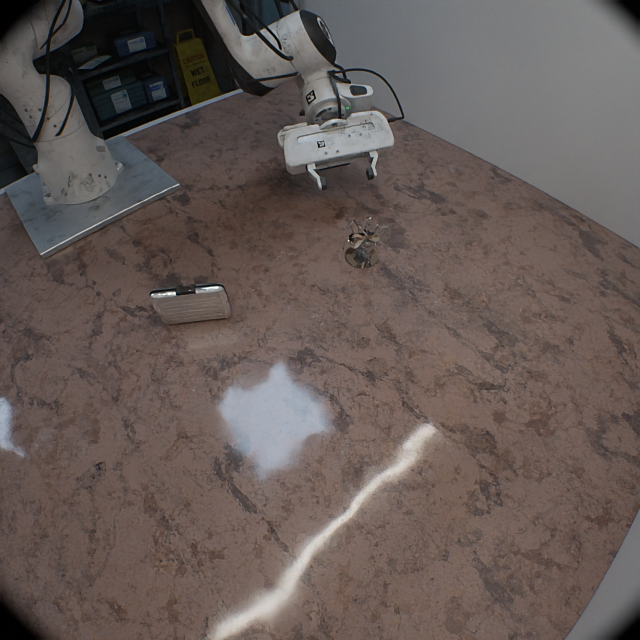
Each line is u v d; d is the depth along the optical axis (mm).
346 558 412
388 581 398
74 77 1927
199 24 2672
